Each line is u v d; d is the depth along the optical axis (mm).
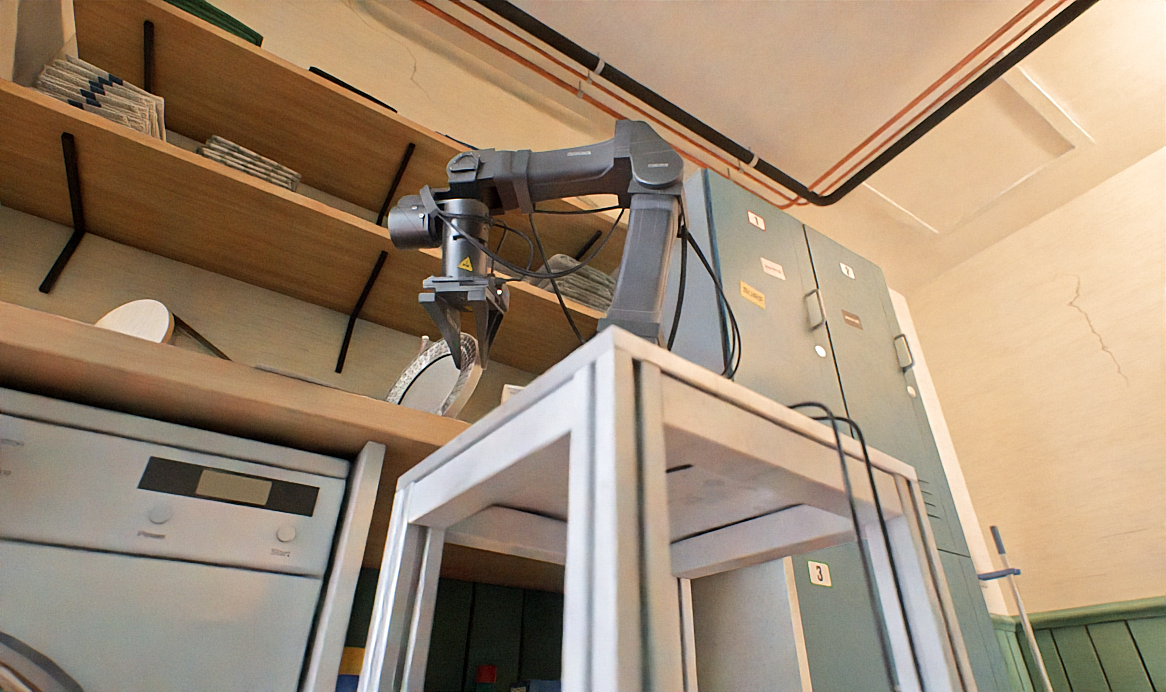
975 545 2412
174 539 539
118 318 656
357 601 1116
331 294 1296
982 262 2821
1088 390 2307
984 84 2006
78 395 567
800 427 456
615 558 294
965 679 456
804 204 2488
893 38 1976
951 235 2747
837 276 1666
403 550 523
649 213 712
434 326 1394
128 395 566
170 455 566
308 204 1084
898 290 3088
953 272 2932
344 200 1495
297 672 548
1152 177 2332
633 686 270
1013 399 2528
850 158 2282
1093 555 2147
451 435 671
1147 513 2055
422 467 545
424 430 656
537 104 2117
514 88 2085
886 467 519
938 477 1478
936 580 494
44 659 467
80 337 520
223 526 564
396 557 522
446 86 1895
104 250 1146
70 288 1087
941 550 1348
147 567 523
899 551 501
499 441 441
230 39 1152
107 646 488
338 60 1693
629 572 296
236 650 531
